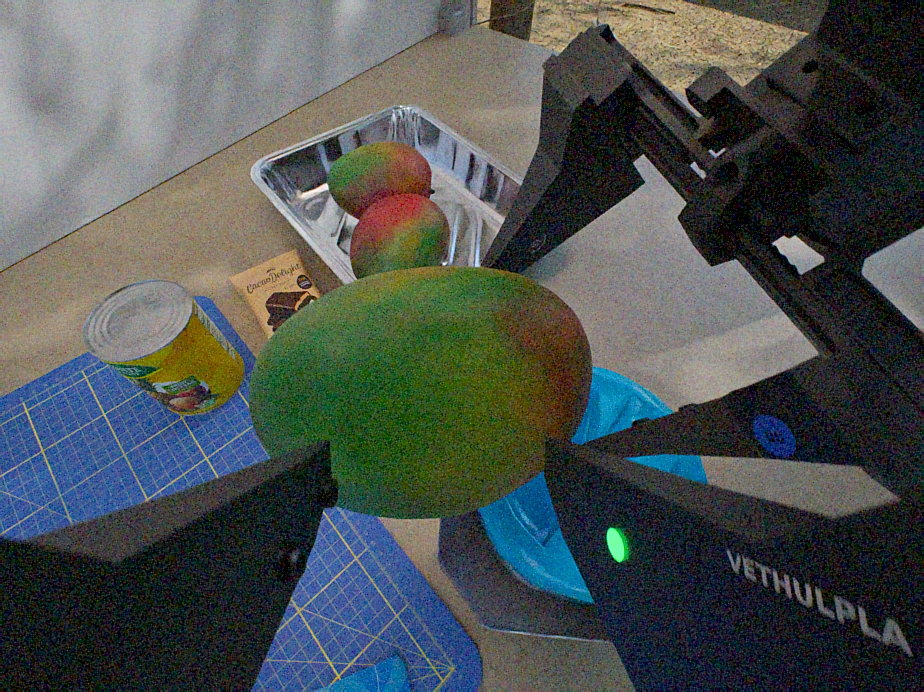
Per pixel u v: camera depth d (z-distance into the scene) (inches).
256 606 2.45
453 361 4.19
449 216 21.11
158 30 18.68
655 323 17.82
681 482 2.46
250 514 2.37
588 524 2.96
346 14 25.72
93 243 19.58
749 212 4.27
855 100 3.46
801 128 3.69
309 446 3.46
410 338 4.04
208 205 21.20
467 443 4.33
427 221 16.08
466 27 32.93
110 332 12.11
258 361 4.32
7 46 15.35
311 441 4.04
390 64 29.73
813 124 3.64
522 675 11.29
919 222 3.84
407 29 30.23
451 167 22.30
